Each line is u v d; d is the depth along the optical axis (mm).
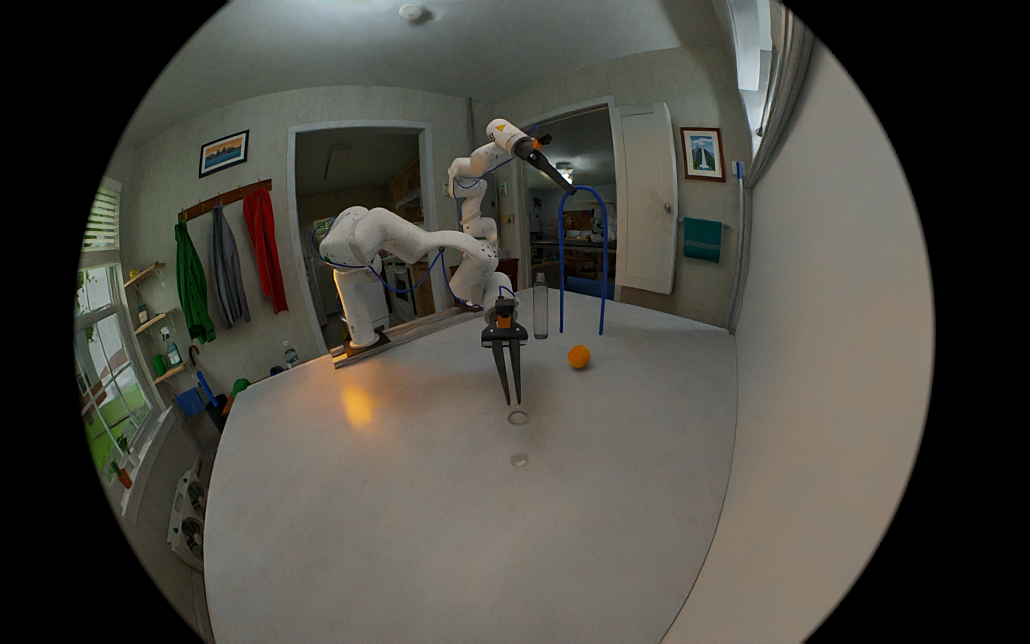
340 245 424
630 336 850
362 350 794
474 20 553
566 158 3505
